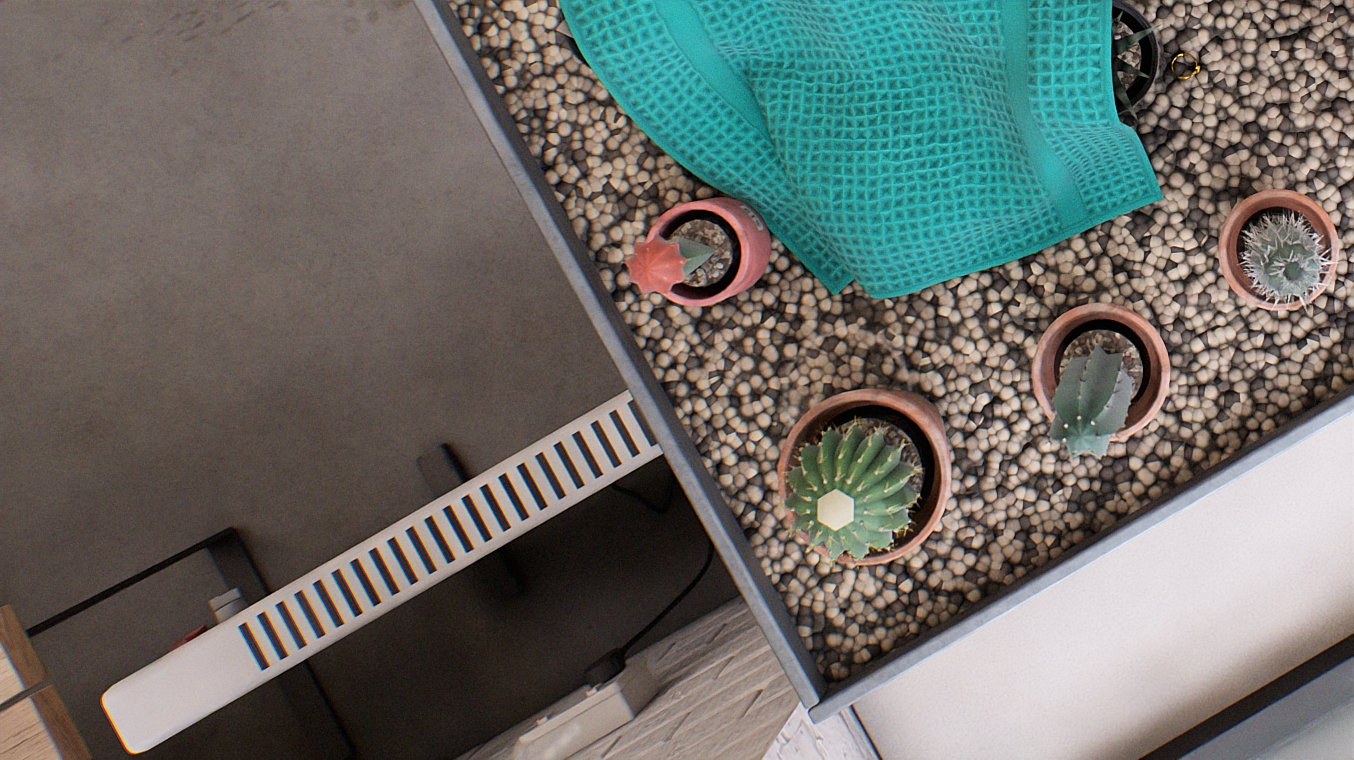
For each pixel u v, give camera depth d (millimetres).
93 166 1731
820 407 816
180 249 1728
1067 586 1127
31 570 1712
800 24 883
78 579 1712
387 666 1710
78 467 1717
